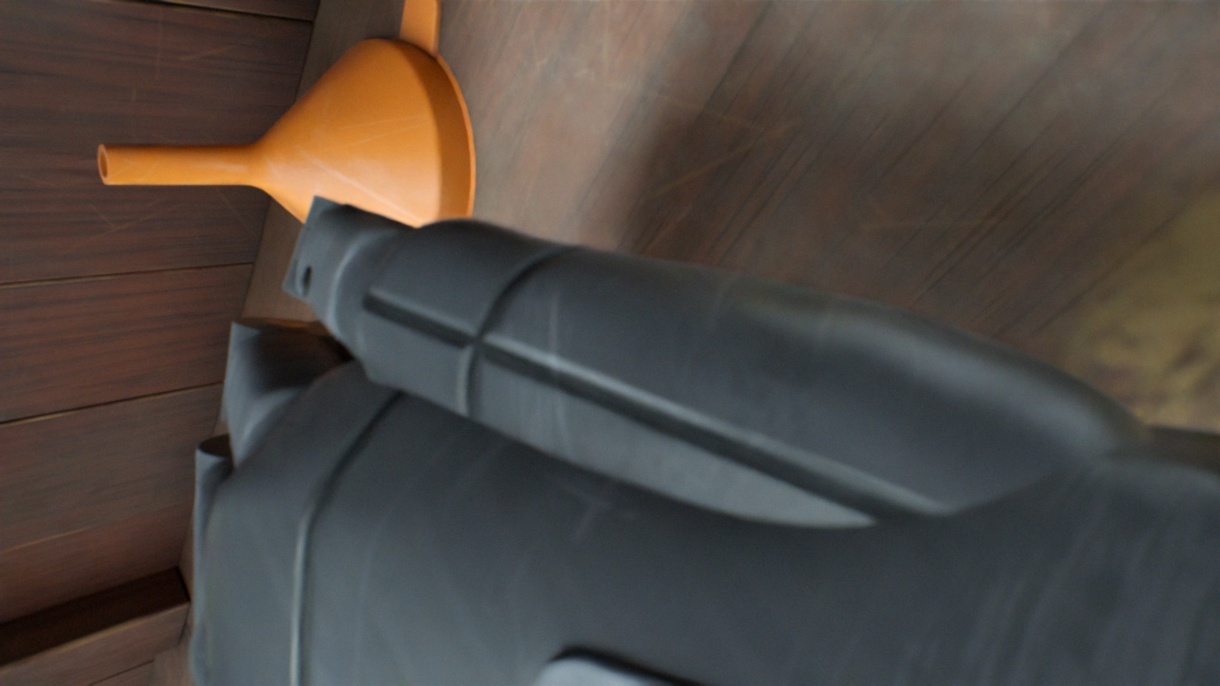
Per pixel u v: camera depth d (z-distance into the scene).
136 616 0.562
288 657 0.065
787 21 0.167
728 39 0.178
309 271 0.092
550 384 0.059
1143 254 0.127
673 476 0.055
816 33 0.162
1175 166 0.122
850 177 0.162
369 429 0.066
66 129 0.294
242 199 0.365
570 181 0.222
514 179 0.240
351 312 0.073
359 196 0.248
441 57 0.258
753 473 0.052
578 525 0.055
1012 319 0.143
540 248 0.068
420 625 0.057
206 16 0.290
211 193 0.352
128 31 0.279
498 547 0.056
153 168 0.222
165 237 0.357
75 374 0.390
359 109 0.245
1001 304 0.144
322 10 0.312
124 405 0.426
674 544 0.053
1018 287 0.141
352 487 0.063
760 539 0.051
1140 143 0.125
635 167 0.204
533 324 0.061
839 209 0.164
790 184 0.172
